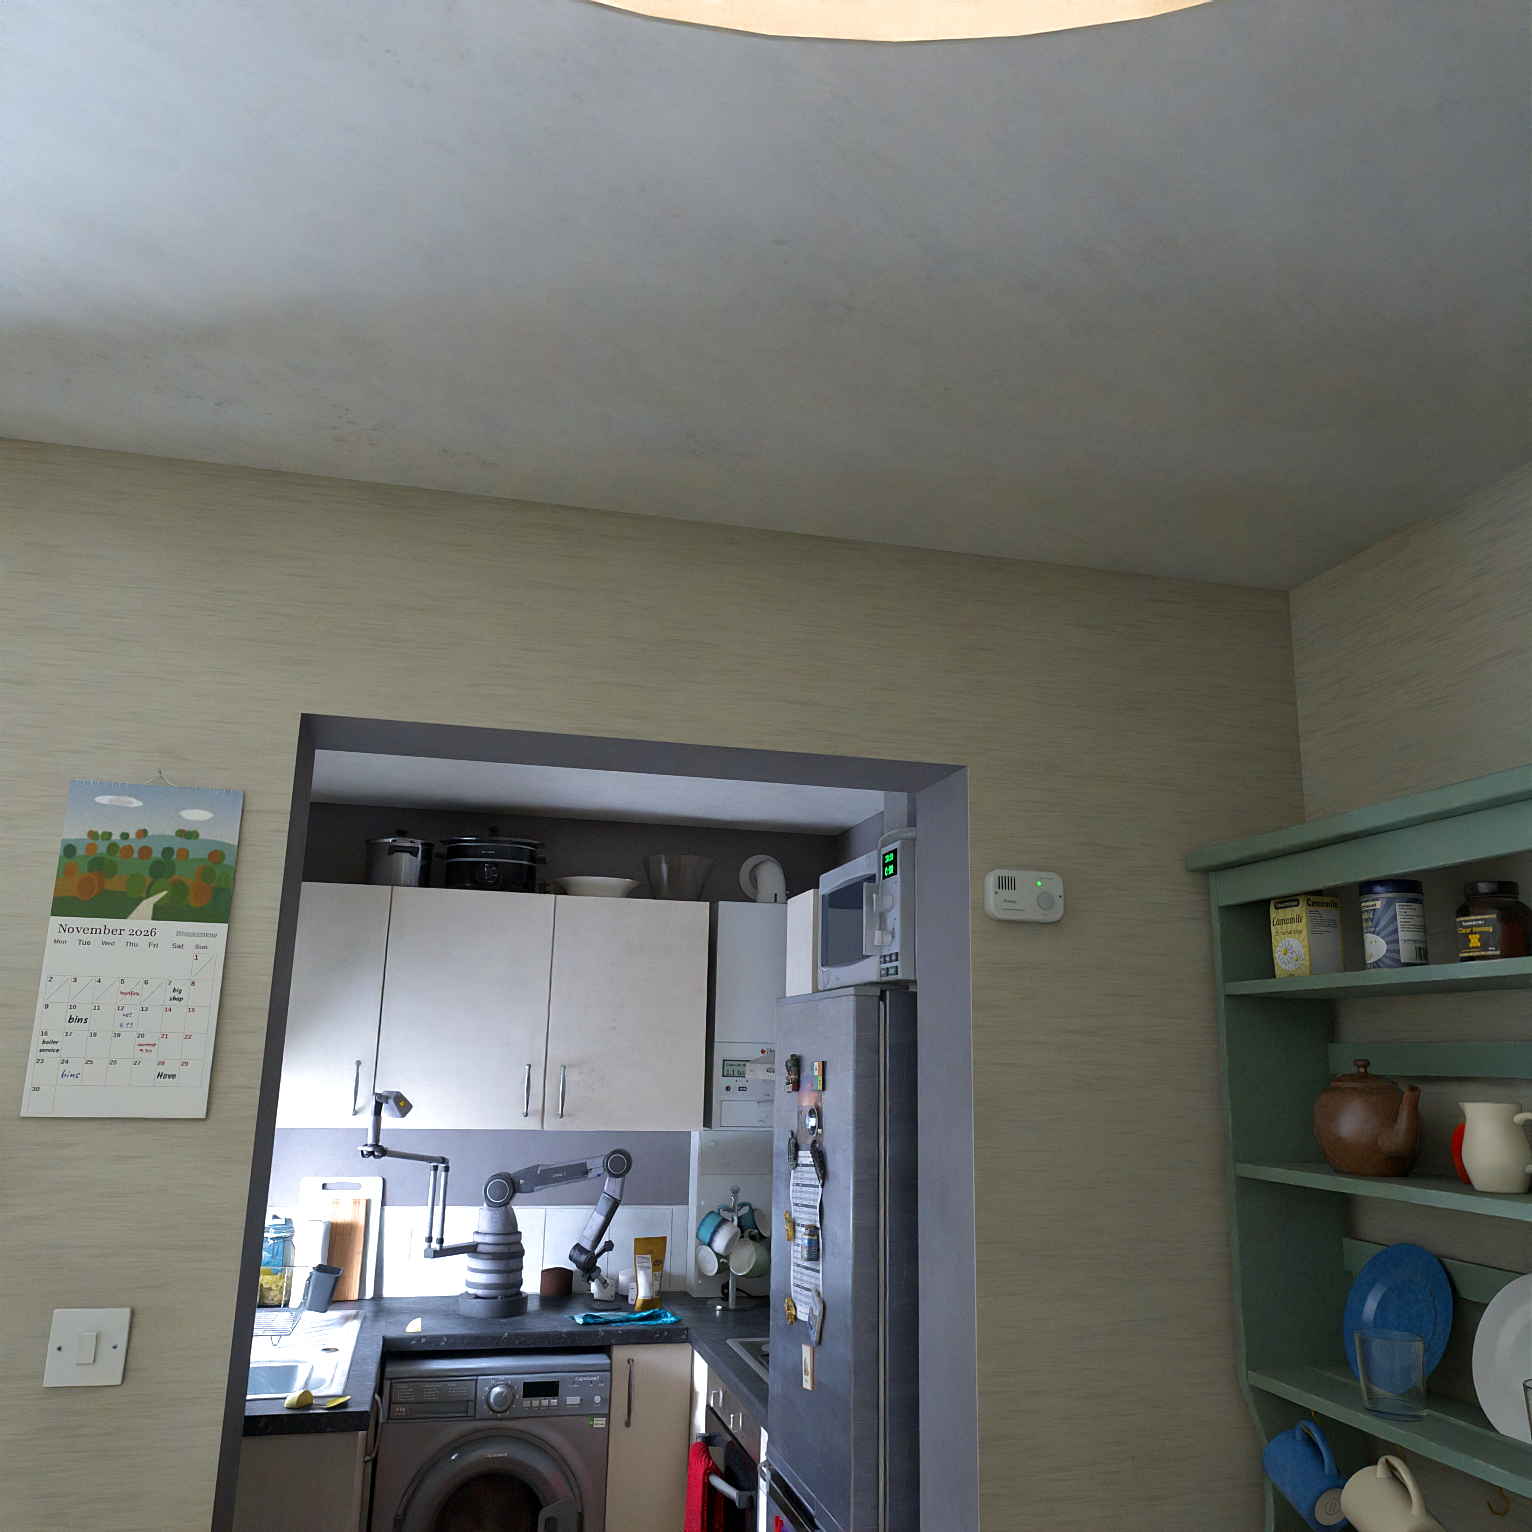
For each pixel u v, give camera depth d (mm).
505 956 4044
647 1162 4322
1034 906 1949
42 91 1126
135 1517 1538
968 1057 1922
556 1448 3459
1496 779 1437
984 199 1235
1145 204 1237
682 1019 4134
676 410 1650
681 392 1605
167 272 1383
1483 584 1798
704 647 1945
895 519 1965
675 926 4193
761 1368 3177
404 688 1824
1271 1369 1849
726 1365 3233
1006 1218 1867
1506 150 1156
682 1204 4320
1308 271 1335
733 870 4609
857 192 1229
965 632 2057
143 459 1806
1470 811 1513
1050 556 2094
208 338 1509
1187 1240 1926
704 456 1774
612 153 1184
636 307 1425
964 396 1599
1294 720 2169
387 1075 3887
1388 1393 1703
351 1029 3891
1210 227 1269
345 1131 4121
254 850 1730
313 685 1795
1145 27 1028
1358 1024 1974
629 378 1575
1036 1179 1891
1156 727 2103
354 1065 3871
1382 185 1205
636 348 1508
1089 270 1341
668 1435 3618
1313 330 1441
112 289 1416
